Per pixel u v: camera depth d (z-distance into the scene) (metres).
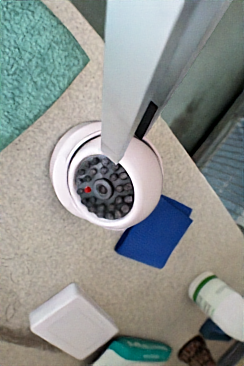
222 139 1.277
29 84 0.199
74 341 0.296
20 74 0.194
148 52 0.052
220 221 0.410
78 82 0.224
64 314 0.272
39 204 0.244
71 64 0.211
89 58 0.221
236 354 0.661
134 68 0.059
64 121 0.229
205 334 0.497
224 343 0.654
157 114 0.111
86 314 0.290
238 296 0.370
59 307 0.267
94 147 0.174
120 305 0.355
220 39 1.338
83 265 0.296
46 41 0.194
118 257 0.320
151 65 0.054
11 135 0.206
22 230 0.243
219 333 0.589
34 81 0.201
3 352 0.280
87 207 0.203
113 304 0.347
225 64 1.416
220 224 0.413
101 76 0.232
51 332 0.273
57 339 0.281
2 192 0.222
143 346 0.378
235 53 1.429
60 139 0.218
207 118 1.481
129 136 0.095
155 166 0.178
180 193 0.338
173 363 0.527
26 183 0.231
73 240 0.277
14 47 0.185
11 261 0.248
